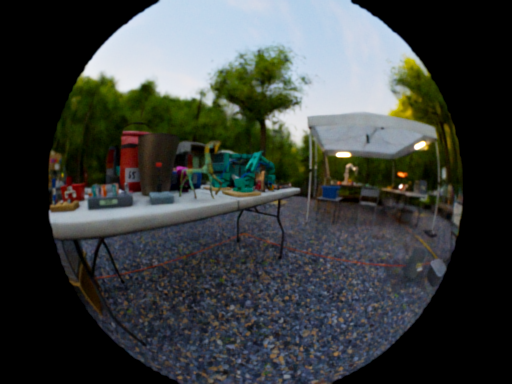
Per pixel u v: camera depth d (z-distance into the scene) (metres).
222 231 1.891
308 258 1.194
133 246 0.974
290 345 0.302
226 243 1.531
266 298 0.698
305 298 0.667
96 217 0.139
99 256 0.499
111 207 0.226
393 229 1.437
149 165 0.461
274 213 3.034
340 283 0.732
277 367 0.159
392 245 1.001
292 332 0.394
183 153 2.657
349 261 0.992
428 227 0.869
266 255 1.311
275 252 1.364
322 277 0.865
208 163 0.522
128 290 0.415
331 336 0.285
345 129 3.252
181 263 0.981
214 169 1.151
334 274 0.860
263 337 0.374
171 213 0.319
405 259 0.613
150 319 0.298
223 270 1.006
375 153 3.383
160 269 0.806
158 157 0.478
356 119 1.623
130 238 1.095
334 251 1.268
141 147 0.441
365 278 0.681
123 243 0.939
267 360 0.212
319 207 3.680
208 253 1.252
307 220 2.491
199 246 1.379
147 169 0.460
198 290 0.705
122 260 0.672
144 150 0.443
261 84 6.756
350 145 3.797
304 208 3.572
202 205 0.415
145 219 0.253
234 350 0.275
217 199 0.535
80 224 0.084
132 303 0.330
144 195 0.476
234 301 0.659
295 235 1.823
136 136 0.547
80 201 0.169
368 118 1.473
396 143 2.204
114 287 0.342
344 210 3.209
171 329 0.304
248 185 0.754
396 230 1.371
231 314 0.539
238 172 1.129
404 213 1.523
